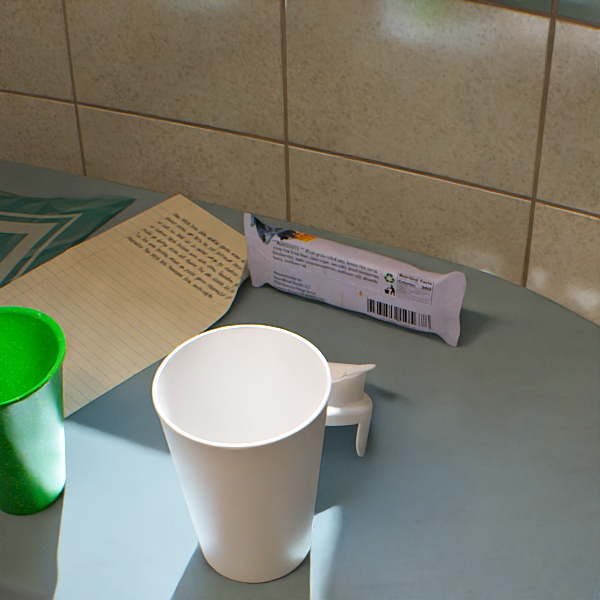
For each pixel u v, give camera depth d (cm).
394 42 83.1
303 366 63.8
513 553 69.9
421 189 91.5
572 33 78.2
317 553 69.1
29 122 99.4
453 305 78.8
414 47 82.9
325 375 61.7
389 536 70.2
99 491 71.2
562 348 82.0
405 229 94.7
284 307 83.4
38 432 64.6
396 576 68.3
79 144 99.5
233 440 68.0
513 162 87.1
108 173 100.7
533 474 74.1
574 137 83.9
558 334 83.0
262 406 66.8
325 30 84.2
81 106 96.4
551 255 91.8
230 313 82.7
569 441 76.2
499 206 90.3
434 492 72.7
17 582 66.4
